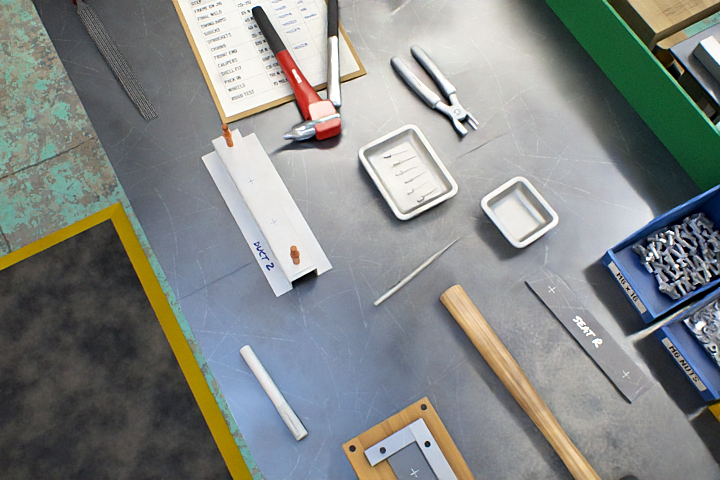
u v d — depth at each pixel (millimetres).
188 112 1045
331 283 946
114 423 1742
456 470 837
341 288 943
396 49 1090
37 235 1941
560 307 930
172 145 1024
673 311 933
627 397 886
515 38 1099
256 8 1089
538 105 1053
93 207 1974
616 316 930
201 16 1108
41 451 1716
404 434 845
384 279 948
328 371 901
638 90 1022
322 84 1061
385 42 1095
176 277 948
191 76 1069
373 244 967
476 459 861
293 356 908
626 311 933
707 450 867
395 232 974
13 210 1969
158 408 1756
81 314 1847
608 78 1072
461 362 906
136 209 985
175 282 945
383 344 915
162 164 1012
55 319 1841
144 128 1035
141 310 1851
